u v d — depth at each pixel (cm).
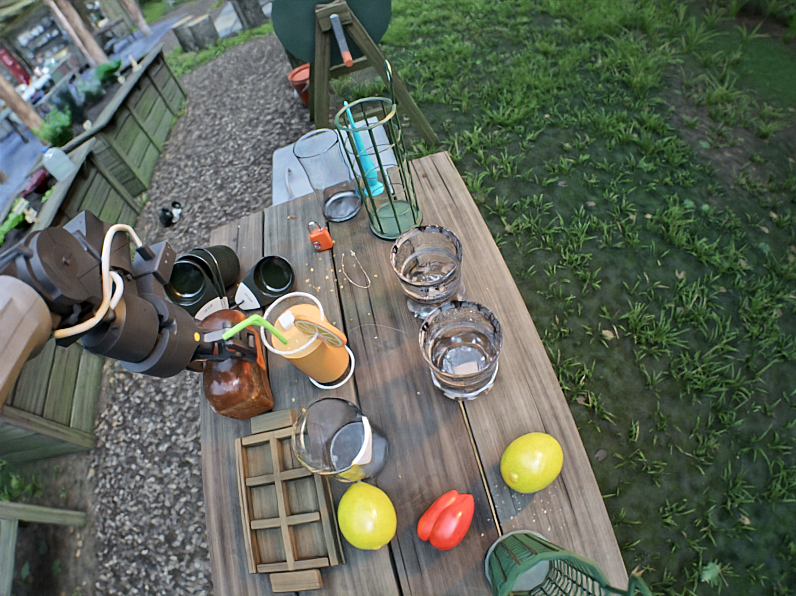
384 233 57.4
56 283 17.4
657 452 93.4
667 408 99.1
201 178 214.9
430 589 32.7
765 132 143.2
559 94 191.5
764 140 147.3
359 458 31.8
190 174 221.7
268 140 219.4
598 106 180.6
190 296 52.5
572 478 35.9
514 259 139.0
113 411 138.3
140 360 28.4
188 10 715.4
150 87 247.8
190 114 280.6
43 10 576.9
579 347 116.6
